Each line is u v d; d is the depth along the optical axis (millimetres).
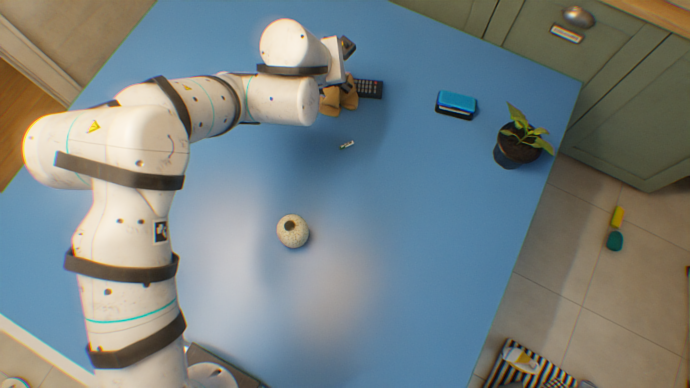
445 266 1016
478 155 1111
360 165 1099
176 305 505
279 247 1027
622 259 1736
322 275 1006
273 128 1130
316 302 986
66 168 442
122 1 1636
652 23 1059
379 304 986
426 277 1007
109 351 446
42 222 1040
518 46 1391
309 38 753
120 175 432
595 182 1846
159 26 1236
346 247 1029
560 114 1154
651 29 1091
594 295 1688
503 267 1017
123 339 451
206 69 1188
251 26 1238
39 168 472
